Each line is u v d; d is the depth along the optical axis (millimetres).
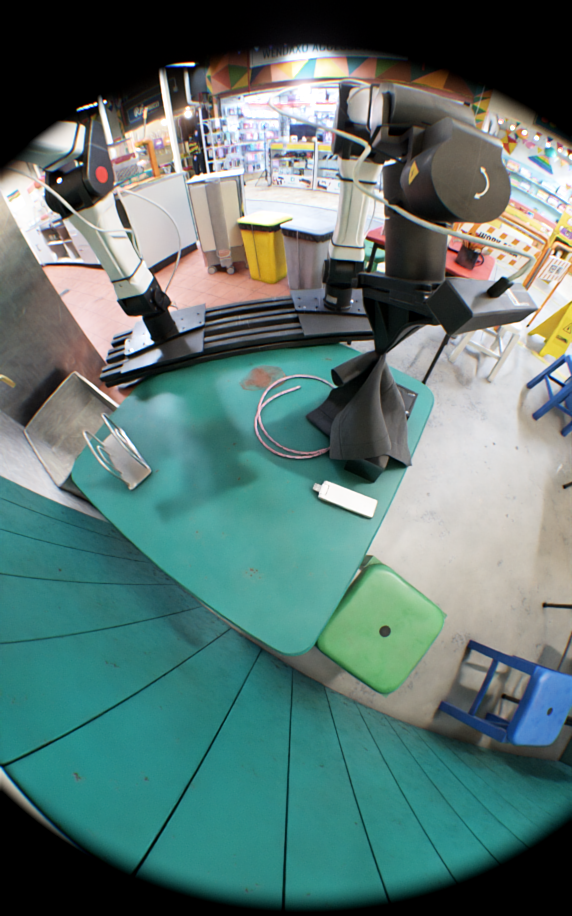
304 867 100
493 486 1233
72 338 1058
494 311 128
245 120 2530
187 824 119
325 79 1171
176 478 442
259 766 287
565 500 1214
